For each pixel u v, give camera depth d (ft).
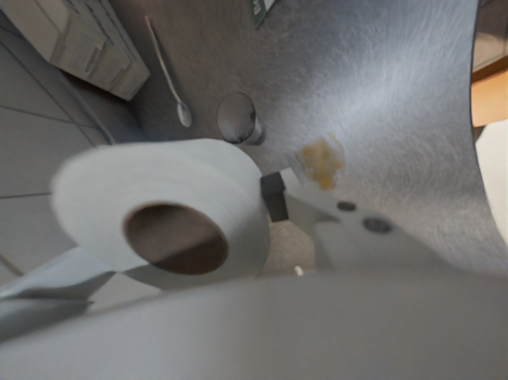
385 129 0.830
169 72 1.145
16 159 0.894
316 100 0.882
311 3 0.804
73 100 1.168
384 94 0.798
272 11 0.855
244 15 0.899
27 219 0.847
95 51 1.012
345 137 0.888
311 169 1.000
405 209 0.911
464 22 0.711
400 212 0.923
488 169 2.127
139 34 1.142
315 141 0.942
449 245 0.914
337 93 0.845
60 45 0.972
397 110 0.801
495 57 2.591
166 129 1.316
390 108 0.805
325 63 0.831
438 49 0.734
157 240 0.204
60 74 1.107
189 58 1.065
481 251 0.890
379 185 0.909
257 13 0.866
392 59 0.767
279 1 0.839
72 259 0.202
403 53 0.756
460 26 0.714
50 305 0.186
